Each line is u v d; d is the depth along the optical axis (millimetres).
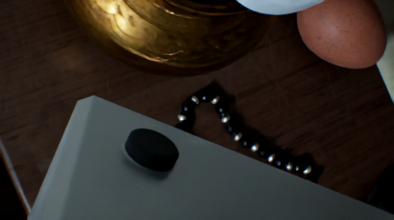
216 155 73
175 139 72
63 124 404
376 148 489
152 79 428
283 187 74
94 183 56
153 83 428
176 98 433
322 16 426
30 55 401
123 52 344
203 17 311
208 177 67
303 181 78
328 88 478
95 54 416
